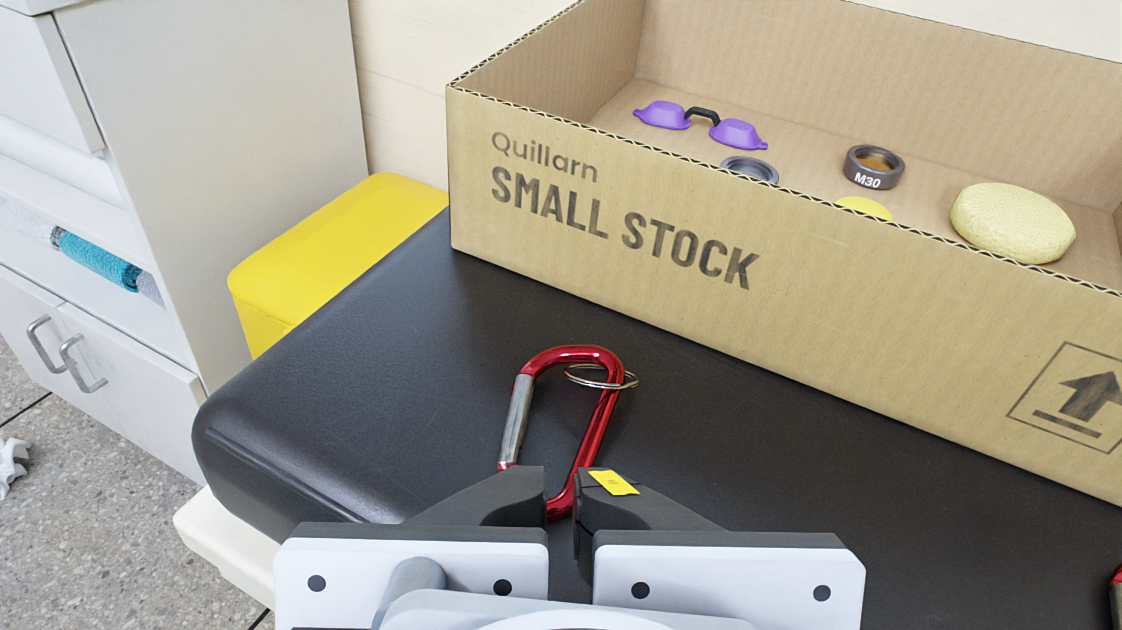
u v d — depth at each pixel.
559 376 0.293
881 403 0.286
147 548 1.124
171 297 0.834
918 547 0.246
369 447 0.259
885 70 0.429
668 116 0.446
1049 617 0.231
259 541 0.301
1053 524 0.258
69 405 1.316
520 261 0.332
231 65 0.786
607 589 0.110
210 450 0.265
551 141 0.284
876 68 0.431
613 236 0.298
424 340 0.302
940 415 0.276
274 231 0.946
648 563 0.110
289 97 0.879
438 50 0.912
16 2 0.584
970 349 0.254
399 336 0.302
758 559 0.110
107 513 1.163
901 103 0.436
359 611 0.110
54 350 1.113
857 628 0.112
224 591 1.083
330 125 0.964
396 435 0.264
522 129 0.287
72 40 0.628
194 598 1.072
